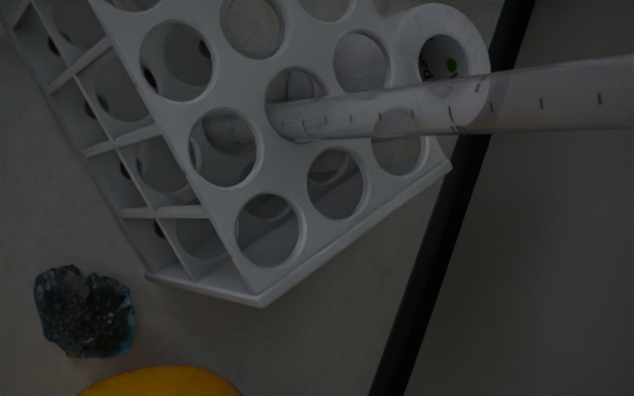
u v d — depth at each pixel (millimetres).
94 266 266
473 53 258
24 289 253
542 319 272
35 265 255
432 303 332
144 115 261
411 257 338
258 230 240
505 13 370
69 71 213
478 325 298
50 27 207
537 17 351
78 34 249
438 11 251
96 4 170
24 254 253
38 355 256
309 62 199
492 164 333
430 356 313
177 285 244
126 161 218
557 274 275
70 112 248
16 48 247
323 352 314
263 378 300
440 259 340
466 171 352
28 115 254
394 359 334
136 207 260
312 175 287
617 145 277
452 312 314
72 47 210
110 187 255
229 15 293
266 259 216
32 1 205
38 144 256
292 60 196
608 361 241
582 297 261
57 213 259
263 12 301
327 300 315
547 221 291
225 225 186
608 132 284
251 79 190
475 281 310
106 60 215
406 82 215
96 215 266
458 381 294
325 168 315
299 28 197
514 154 324
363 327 325
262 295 191
